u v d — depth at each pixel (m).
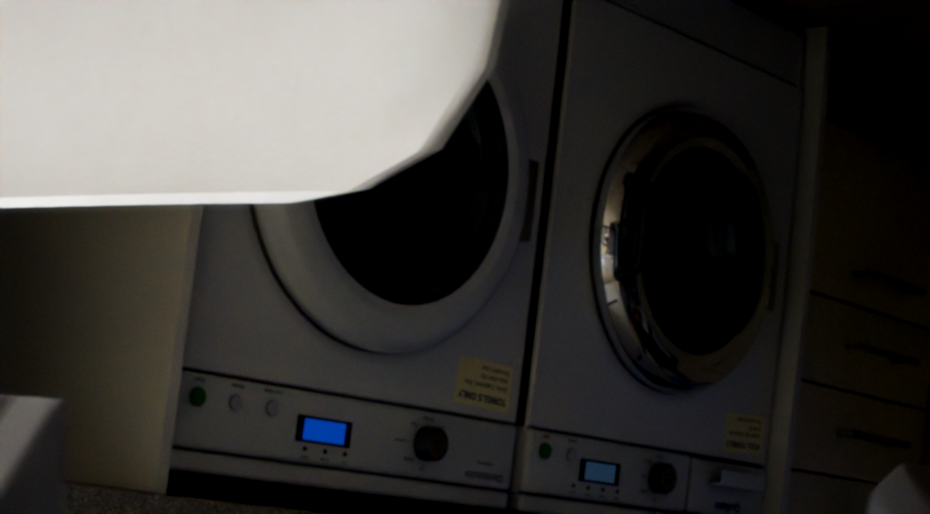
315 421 2.307
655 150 2.694
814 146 3.023
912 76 3.271
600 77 2.668
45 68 0.548
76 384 2.237
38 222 2.337
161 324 2.134
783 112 3.001
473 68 0.434
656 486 2.773
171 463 2.159
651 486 2.779
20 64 0.556
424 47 0.445
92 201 0.541
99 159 0.537
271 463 2.267
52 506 0.128
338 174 0.470
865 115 3.262
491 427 2.533
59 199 0.550
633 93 2.723
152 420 2.124
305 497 3.075
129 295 2.183
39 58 0.549
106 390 2.193
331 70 0.469
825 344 3.078
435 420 2.457
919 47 3.070
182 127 0.511
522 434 2.599
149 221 2.174
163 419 2.111
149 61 0.516
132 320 2.173
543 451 2.605
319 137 0.476
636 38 2.723
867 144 3.148
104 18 0.527
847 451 3.145
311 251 2.238
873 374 3.194
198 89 0.504
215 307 2.197
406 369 2.423
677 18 2.801
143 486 2.122
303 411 2.294
